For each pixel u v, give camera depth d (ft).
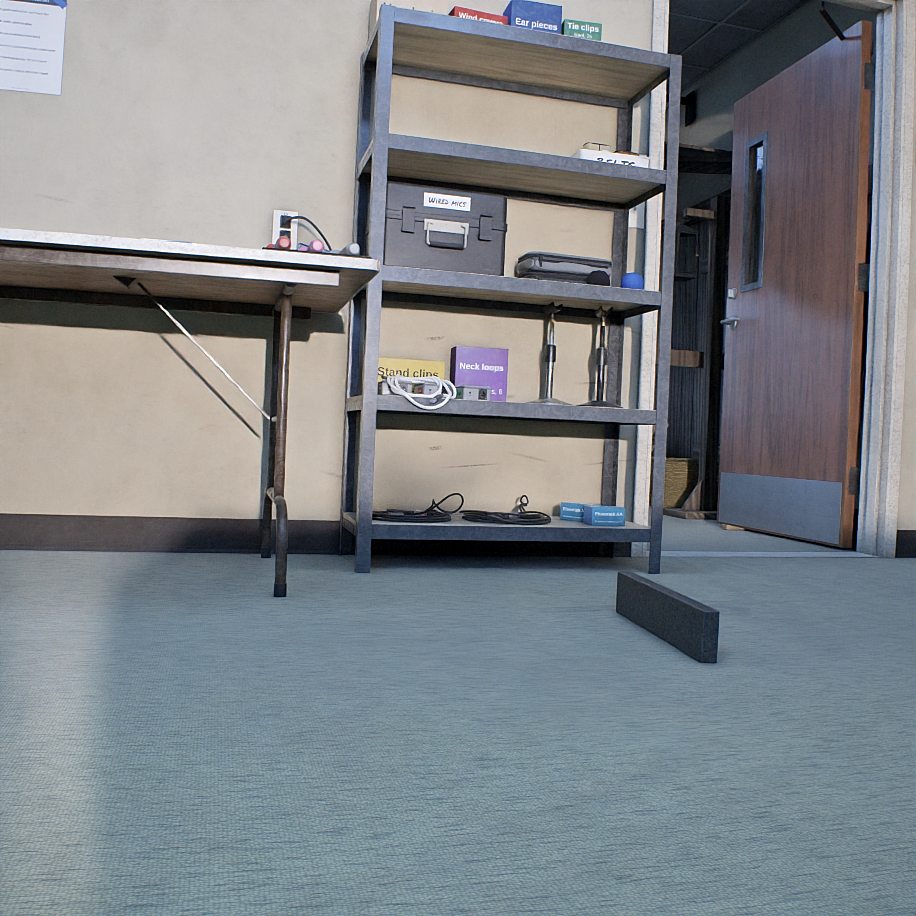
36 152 7.985
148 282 7.259
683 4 16.356
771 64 17.013
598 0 9.342
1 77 7.878
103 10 8.087
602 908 2.257
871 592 7.748
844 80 11.259
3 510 8.015
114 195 8.174
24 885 2.214
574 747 3.486
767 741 3.634
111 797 2.796
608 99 9.349
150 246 5.887
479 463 9.165
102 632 5.036
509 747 3.457
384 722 3.697
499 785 3.066
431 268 7.908
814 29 15.726
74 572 7.007
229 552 8.528
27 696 3.779
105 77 8.115
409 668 4.588
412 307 8.933
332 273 6.401
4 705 3.639
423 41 8.197
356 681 4.298
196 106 8.334
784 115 12.575
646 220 9.519
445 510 9.088
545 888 2.352
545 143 9.239
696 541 11.515
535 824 2.757
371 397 7.666
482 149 7.858
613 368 9.471
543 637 5.458
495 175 8.620
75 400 8.147
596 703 4.099
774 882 2.419
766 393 12.846
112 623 5.279
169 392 8.361
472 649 5.067
